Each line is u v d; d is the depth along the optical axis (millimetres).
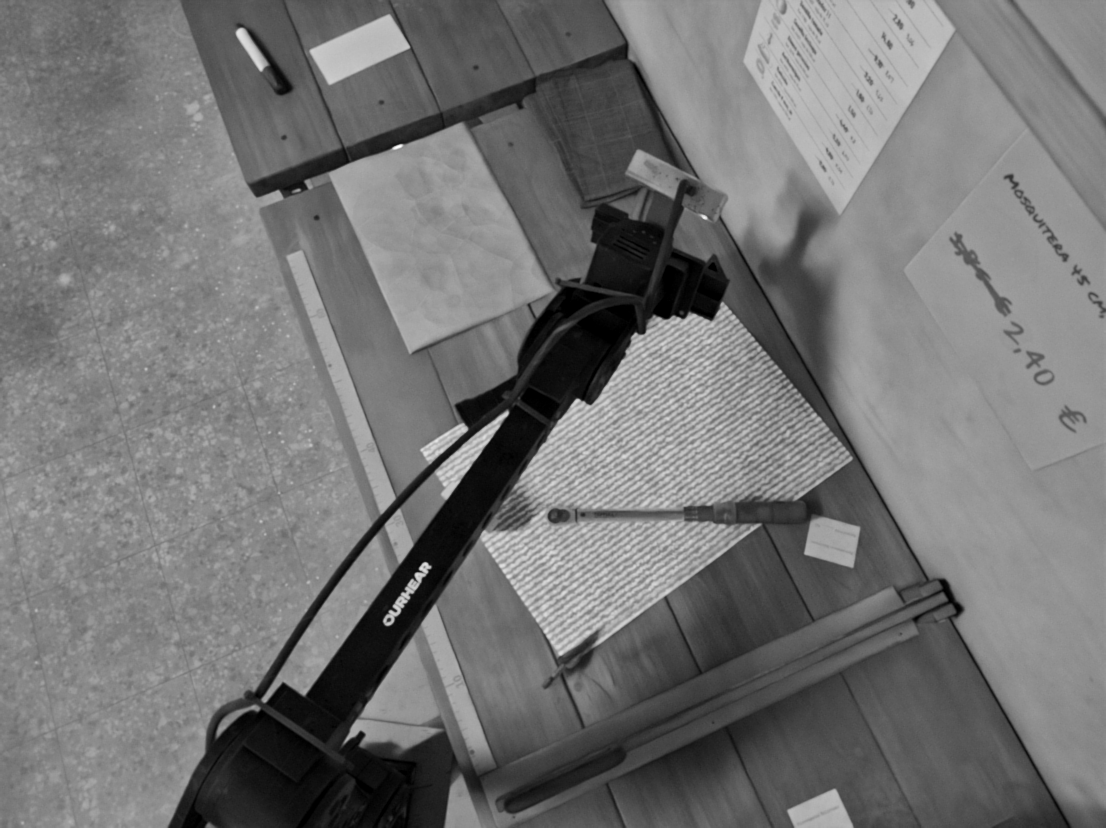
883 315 789
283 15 1161
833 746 861
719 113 954
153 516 1829
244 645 1736
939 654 889
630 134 1099
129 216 2077
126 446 1882
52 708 1704
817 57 723
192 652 1734
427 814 980
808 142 793
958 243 642
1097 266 523
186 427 1894
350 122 1101
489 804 847
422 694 1685
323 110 1108
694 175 1087
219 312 1986
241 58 1138
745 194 975
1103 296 528
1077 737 760
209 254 2037
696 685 881
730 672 884
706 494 945
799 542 930
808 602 909
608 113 1110
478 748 866
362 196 1075
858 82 681
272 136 1096
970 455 744
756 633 899
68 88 2208
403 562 565
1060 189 526
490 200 1079
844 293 844
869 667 886
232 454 1871
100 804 1644
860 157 721
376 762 845
